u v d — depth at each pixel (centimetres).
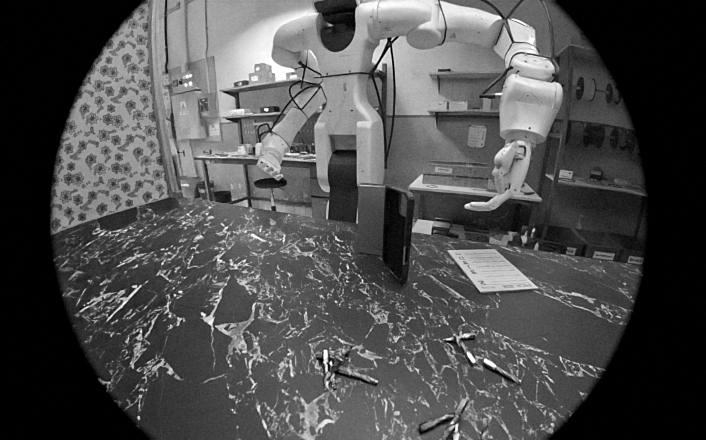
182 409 22.0
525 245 150.5
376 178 86.0
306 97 104.2
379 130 82.4
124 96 79.0
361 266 48.8
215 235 63.6
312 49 73.6
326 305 38.1
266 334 32.5
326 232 64.9
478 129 223.1
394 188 41.7
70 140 64.8
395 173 267.1
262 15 271.6
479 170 192.0
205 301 38.6
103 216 78.9
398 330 33.2
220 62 314.9
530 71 43.2
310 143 294.9
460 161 238.0
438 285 42.6
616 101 154.7
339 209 88.0
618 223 194.0
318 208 233.2
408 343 31.0
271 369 27.4
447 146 238.7
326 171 86.2
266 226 69.3
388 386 25.5
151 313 35.2
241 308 37.3
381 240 51.6
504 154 40.4
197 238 61.8
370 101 255.0
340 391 25.0
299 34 73.0
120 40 71.5
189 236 62.9
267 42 279.8
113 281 42.6
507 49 57.1
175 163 414.2
